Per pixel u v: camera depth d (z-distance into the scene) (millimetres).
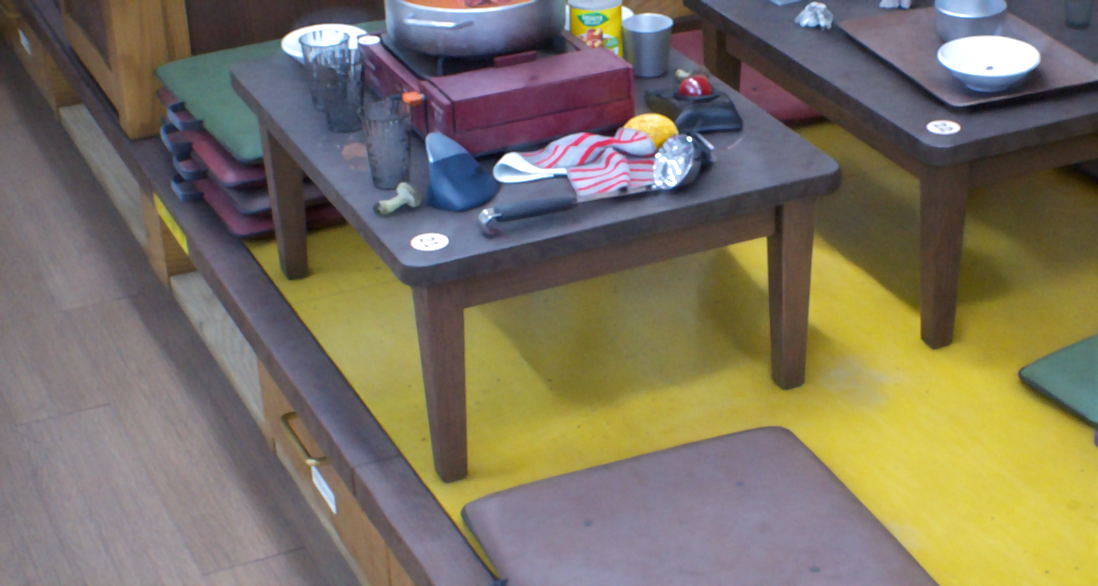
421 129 2745
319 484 3026
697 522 2487
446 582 2450
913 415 2779
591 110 2747
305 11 3694
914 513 2572
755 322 3013
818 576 2389
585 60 2769
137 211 3984
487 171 2681
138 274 3829
